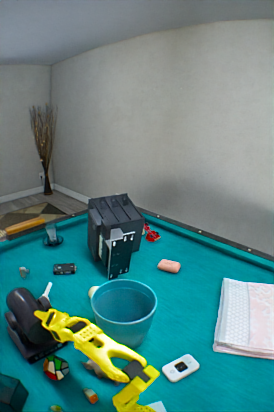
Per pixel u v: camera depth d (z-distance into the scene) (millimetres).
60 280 958
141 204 3064
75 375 562
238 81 1853
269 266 1018
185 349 668
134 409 415
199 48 1978
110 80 2857
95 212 994
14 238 1167
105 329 599
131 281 726
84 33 2222
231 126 2034
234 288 877
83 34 2254
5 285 886
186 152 2433
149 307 704
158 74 2374
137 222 1024
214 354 644
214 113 2106
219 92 2006
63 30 2047
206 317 795
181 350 665
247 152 2004
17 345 584
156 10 1637
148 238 1285
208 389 530
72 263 1045
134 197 3116
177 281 988
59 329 434
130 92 2699
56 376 514
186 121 2329
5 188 3804
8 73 3188
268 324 691
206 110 2150
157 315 807
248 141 1968
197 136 2297
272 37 1505
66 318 469
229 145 2102
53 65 3650
